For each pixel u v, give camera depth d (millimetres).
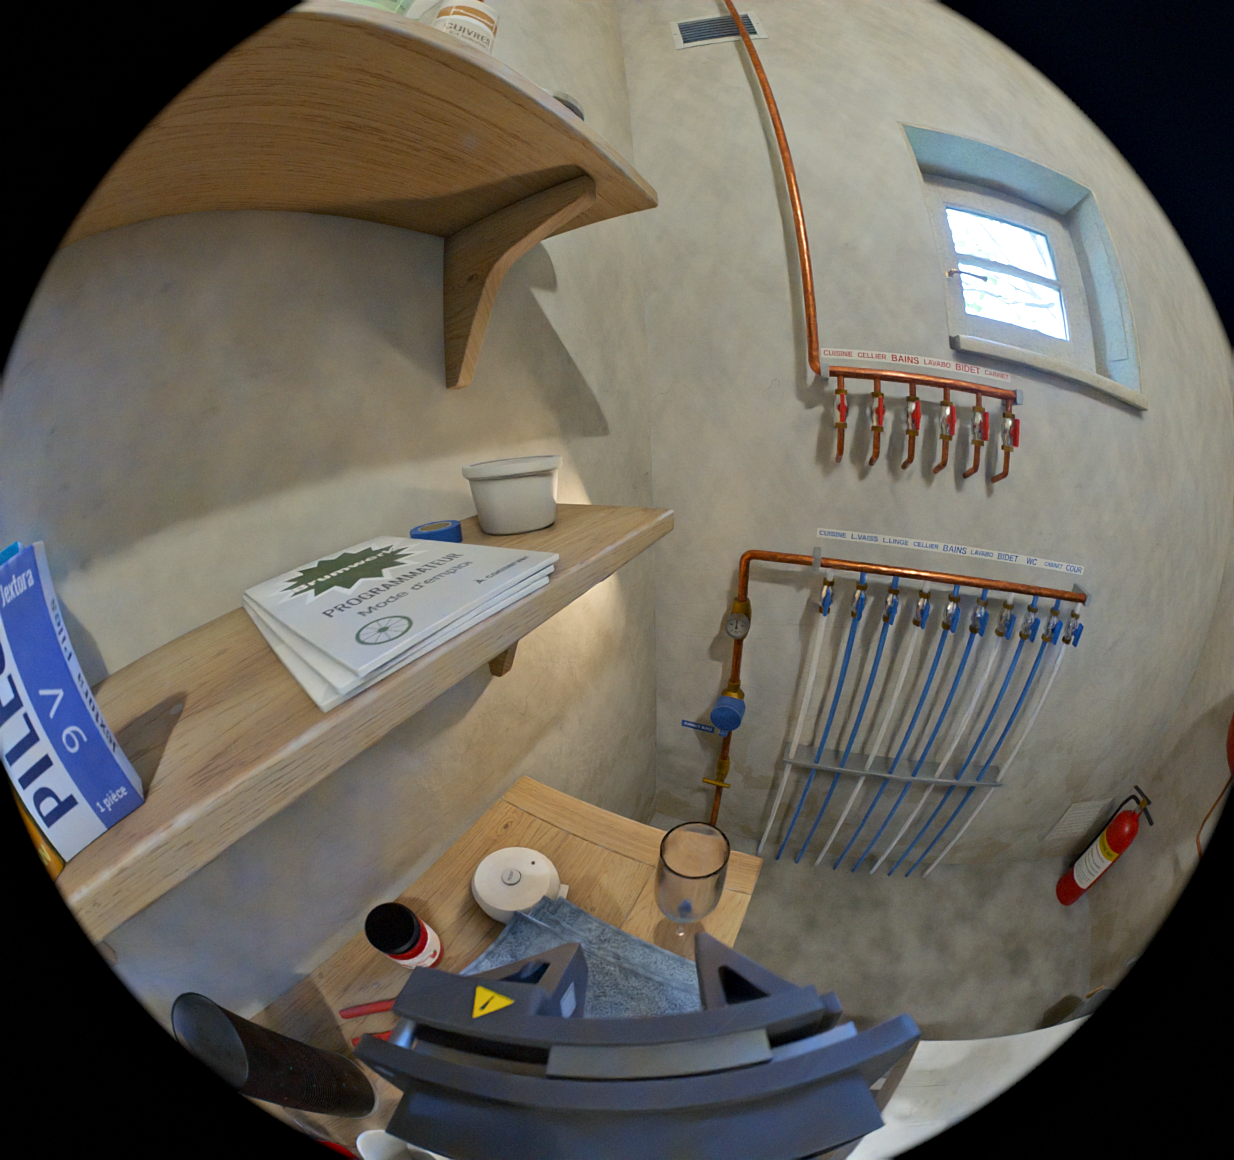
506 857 393
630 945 303
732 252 648
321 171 133
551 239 476
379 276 274
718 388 776
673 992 239
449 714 446
